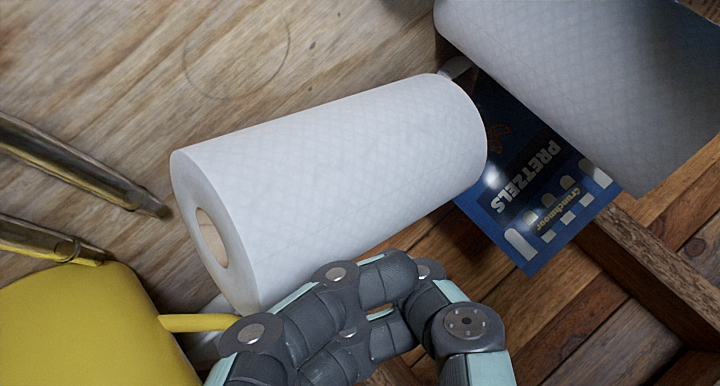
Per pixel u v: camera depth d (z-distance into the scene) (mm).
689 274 554
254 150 259
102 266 307
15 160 221
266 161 256
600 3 289
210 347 514
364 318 179
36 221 255
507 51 330
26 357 248
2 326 257
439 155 332
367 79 382
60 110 218
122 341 271
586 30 290
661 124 270
